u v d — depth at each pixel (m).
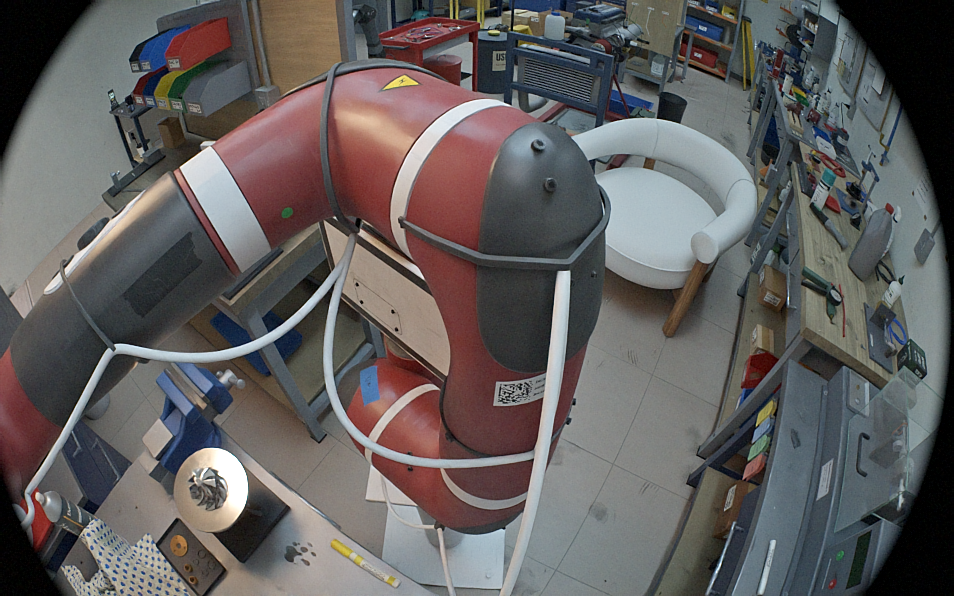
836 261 1.153
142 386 1.850
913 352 0.783
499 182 0.185
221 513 0.575
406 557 1.437
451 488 0.416
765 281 1.898
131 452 1.615
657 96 4.067
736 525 0.907
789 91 2.244
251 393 1.864
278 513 0.685
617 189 2.016
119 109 2.499
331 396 0.272
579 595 1.342
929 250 0.854
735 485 1.291
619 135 2.018
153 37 1.173
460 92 0.221
